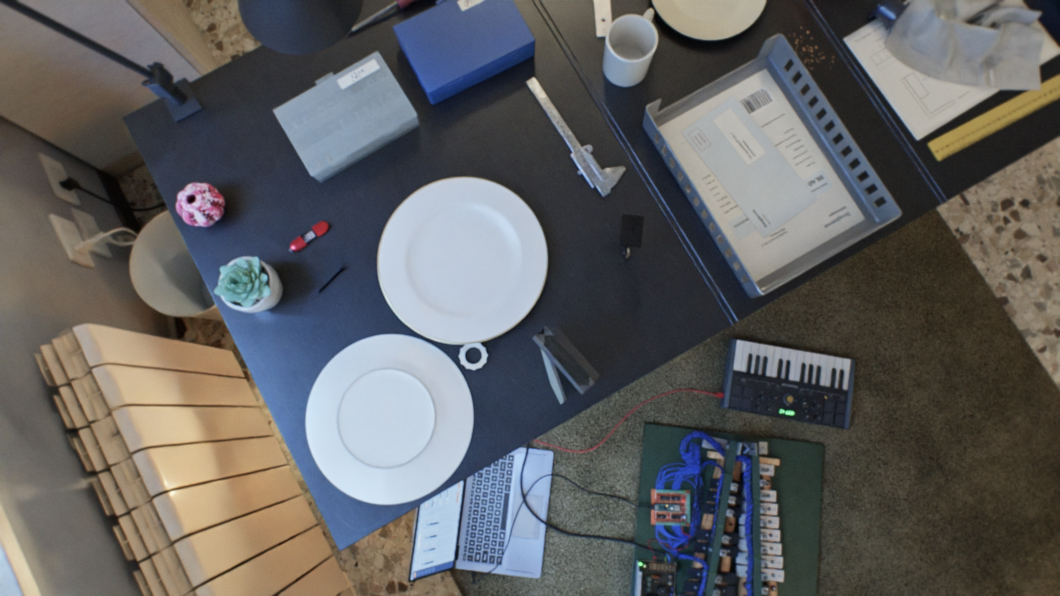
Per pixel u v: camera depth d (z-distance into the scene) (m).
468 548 1.799
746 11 1.201
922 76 1.193
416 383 1.096
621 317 1.136
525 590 1.793
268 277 1.100
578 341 1.130
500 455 1.104
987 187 1.956
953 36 1.172
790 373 1.835
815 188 1.161
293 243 1.152
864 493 1.822
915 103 1.186
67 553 1.070
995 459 1.832
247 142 1.187
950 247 1.917
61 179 1.675
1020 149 1.172
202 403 1.465
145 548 1.161
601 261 1.150
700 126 1.178
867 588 1.787
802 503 1.804
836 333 1.888
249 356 1.132
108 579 1.124
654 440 1.832
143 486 1.173
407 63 1.206
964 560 1.795
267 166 1.180
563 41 1.209
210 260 1.157
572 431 1.855
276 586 1.349
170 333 1.746
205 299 1.925
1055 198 1.950
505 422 1.112
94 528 1.156
